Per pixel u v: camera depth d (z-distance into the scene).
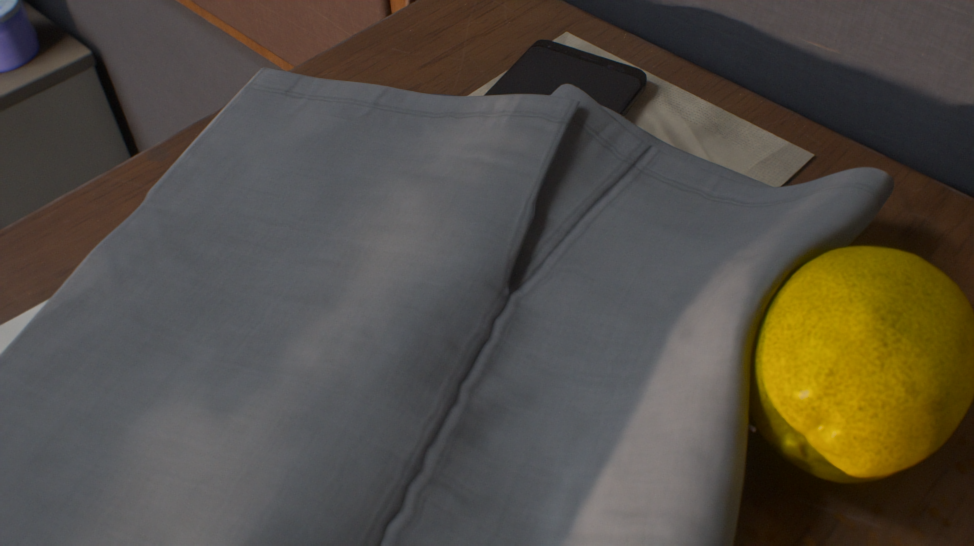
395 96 0.484
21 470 0.337
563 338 0.372
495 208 0.407
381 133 0.463
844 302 0.300
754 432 0.344
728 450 0.298
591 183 0.433
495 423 0.352
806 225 0.362
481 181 0.419
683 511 0.291
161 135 1.275
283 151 0.458
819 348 0.295
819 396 0.293
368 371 0.346
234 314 0.385
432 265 0.386
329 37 0.692
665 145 0.460
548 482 0.333
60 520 0.324
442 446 0.338
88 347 0.375
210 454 0.331
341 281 0.392
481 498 0.330
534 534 0.321
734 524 0.295
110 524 0.320
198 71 1.055
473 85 0.501
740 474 0.300
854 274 0.308
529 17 0.544
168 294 0.393
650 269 0.392
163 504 0.321
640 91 0.483
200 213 0.432
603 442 0.331
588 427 0.342
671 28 0.530
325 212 0.424
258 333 0.376
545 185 0.427
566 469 0.333
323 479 0.318
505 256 0.390
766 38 0.488
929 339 0.293
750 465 0.343
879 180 0.393
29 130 1.237
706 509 0.291
